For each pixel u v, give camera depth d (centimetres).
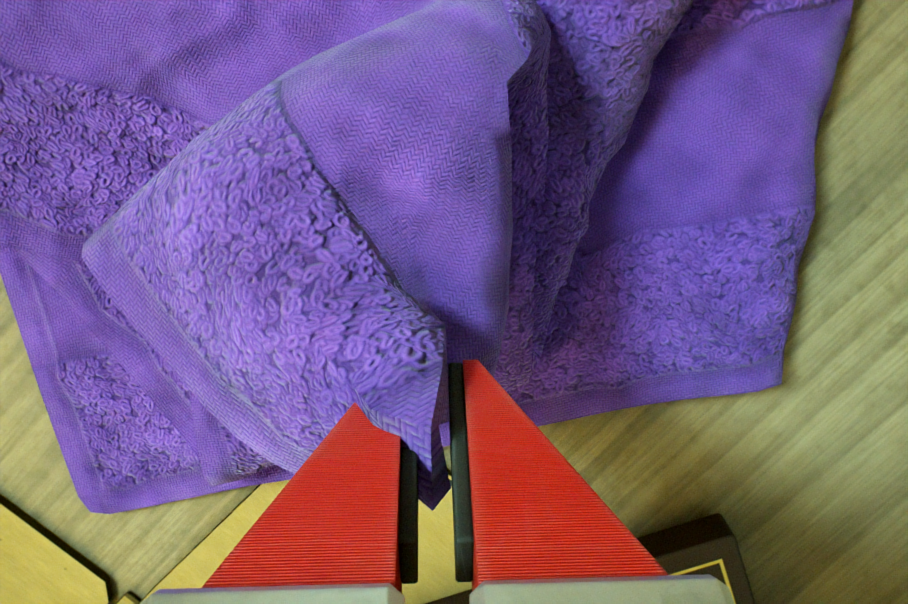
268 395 11.0
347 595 7.6
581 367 18.1
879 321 18.6
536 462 9.4
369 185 11.3
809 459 19.4
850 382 18.9
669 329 17.6
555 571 8.1
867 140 17.6
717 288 17.0
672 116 16.6
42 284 18.0
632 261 17.3
